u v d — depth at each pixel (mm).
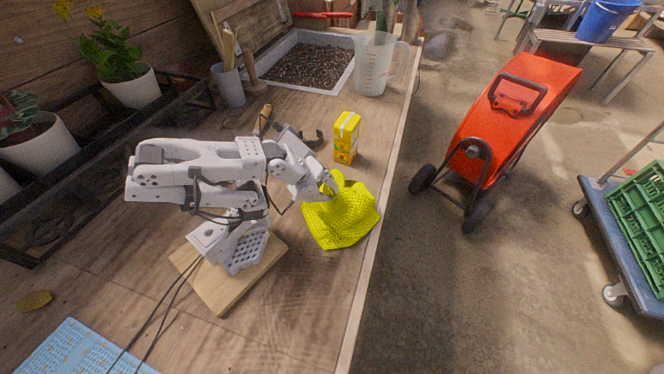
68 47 588
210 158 281
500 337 1025
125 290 387
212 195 295
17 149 448
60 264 414
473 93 2288
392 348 1001
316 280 395
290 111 707
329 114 696
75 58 604
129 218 473
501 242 1305
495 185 1500
